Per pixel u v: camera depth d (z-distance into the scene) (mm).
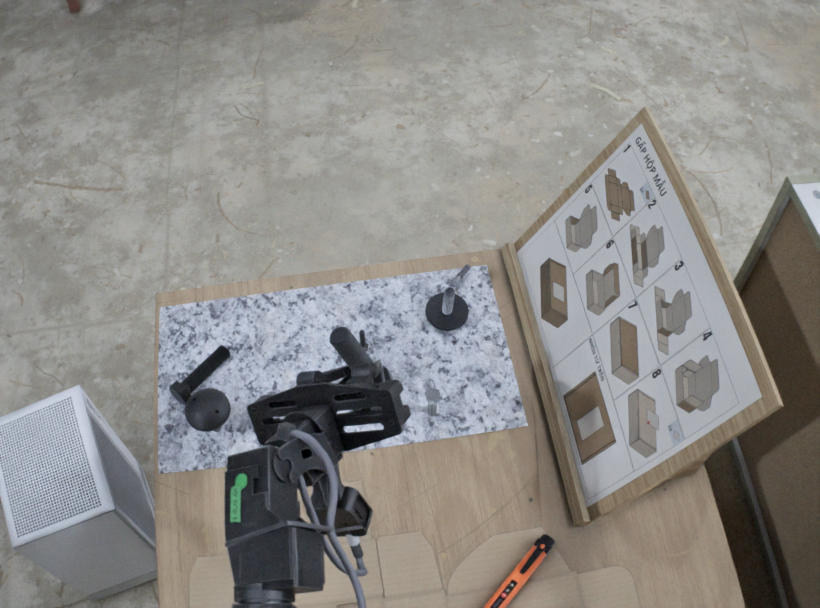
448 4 2917
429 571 945
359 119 2531
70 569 1455
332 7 2912
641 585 929
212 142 2483
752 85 2676
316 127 2512
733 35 2860
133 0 3010
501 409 1076
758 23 2926
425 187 2357
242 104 2587
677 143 2479
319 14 2885
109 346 2045
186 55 2760
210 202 2333
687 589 922
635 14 2909
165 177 2398
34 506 1330
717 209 2315
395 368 1114
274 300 1181
